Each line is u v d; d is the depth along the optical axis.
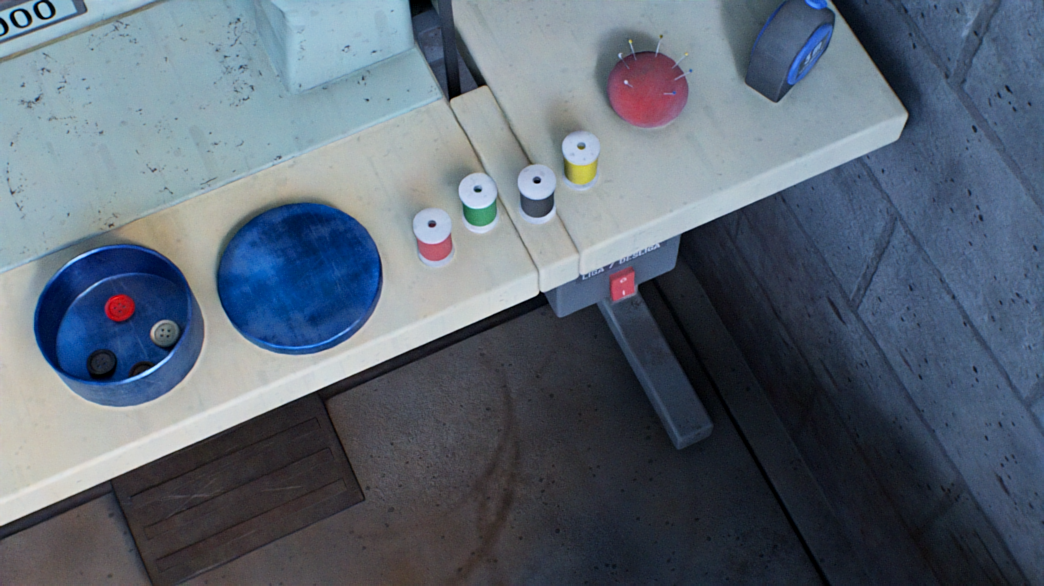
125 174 1.125
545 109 1.148
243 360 1.063
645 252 1.155
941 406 1.361
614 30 1.178
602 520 1.791
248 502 1.710
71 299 1.078
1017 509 1.301
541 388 1.866
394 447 1.836
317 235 1.092
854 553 1.767
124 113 1.148
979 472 1.343
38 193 1.119
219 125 1.141
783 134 1.134
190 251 1.102
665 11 1.185
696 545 1.775
